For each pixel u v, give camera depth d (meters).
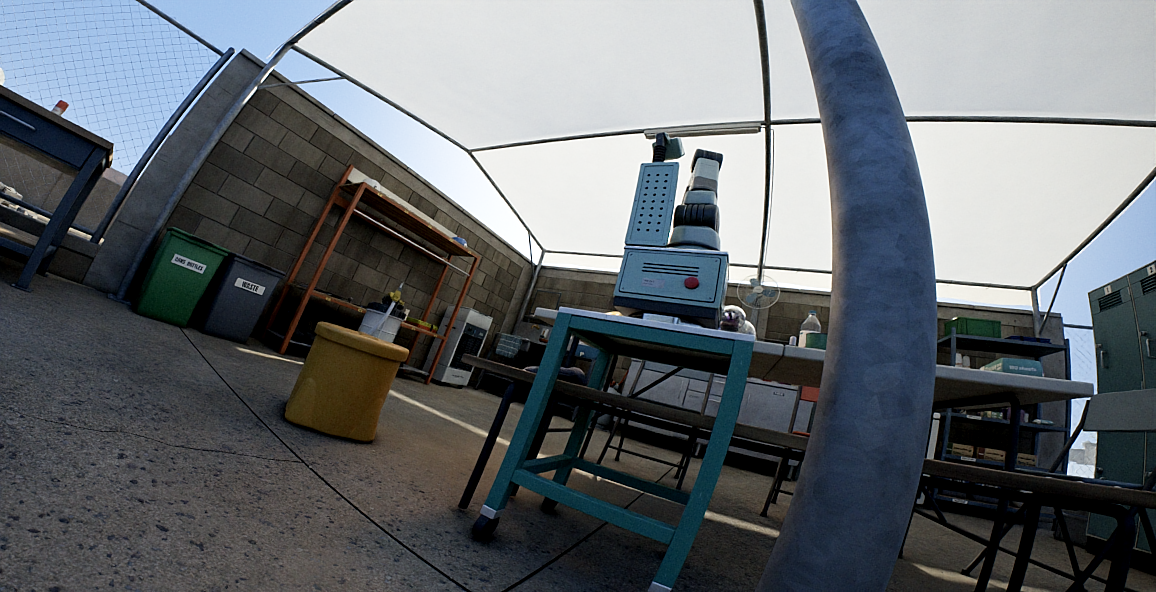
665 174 0.964
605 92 2.485
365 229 3.450
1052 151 1.087
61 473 0.397
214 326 2.134
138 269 2.014
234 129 2.483
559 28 1.943
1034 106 1.004
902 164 0.154
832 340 0.163
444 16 2.035
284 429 1.049
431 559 0.572
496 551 0.660
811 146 2.244
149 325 1.676
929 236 0.141
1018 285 1.890
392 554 0.557
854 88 0.185
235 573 0.374
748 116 2.314
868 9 1.104
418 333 3.917
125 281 1.955
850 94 0.187
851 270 0.163
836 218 0.185
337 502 0.701
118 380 0.856
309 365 1.232
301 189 2.947
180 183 2.152
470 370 4.133
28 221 1.598
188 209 2.330
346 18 2.212
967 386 0.607
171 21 2.054
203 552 0.389
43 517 0.298
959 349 2.158
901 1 0.969
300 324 2.821
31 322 0.909
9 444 0.383
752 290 3.388
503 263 5.100
